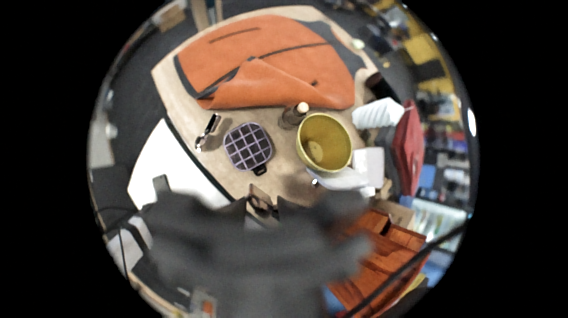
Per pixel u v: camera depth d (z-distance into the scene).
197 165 0.269
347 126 0.303
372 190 0.143
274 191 0.264
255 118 0.244
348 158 0.182
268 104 0.221
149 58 0.481
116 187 0.308
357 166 0.317
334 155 0.221
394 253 0.081
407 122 0.242
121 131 0.504
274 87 0.203
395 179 0.319
